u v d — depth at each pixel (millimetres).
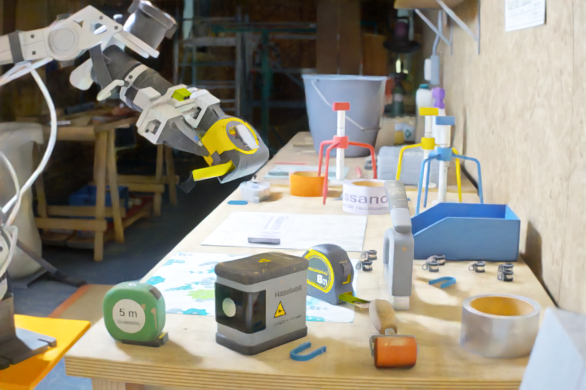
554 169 1160
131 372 834
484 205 1382
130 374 835
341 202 1782
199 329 942
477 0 2020
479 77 2049
